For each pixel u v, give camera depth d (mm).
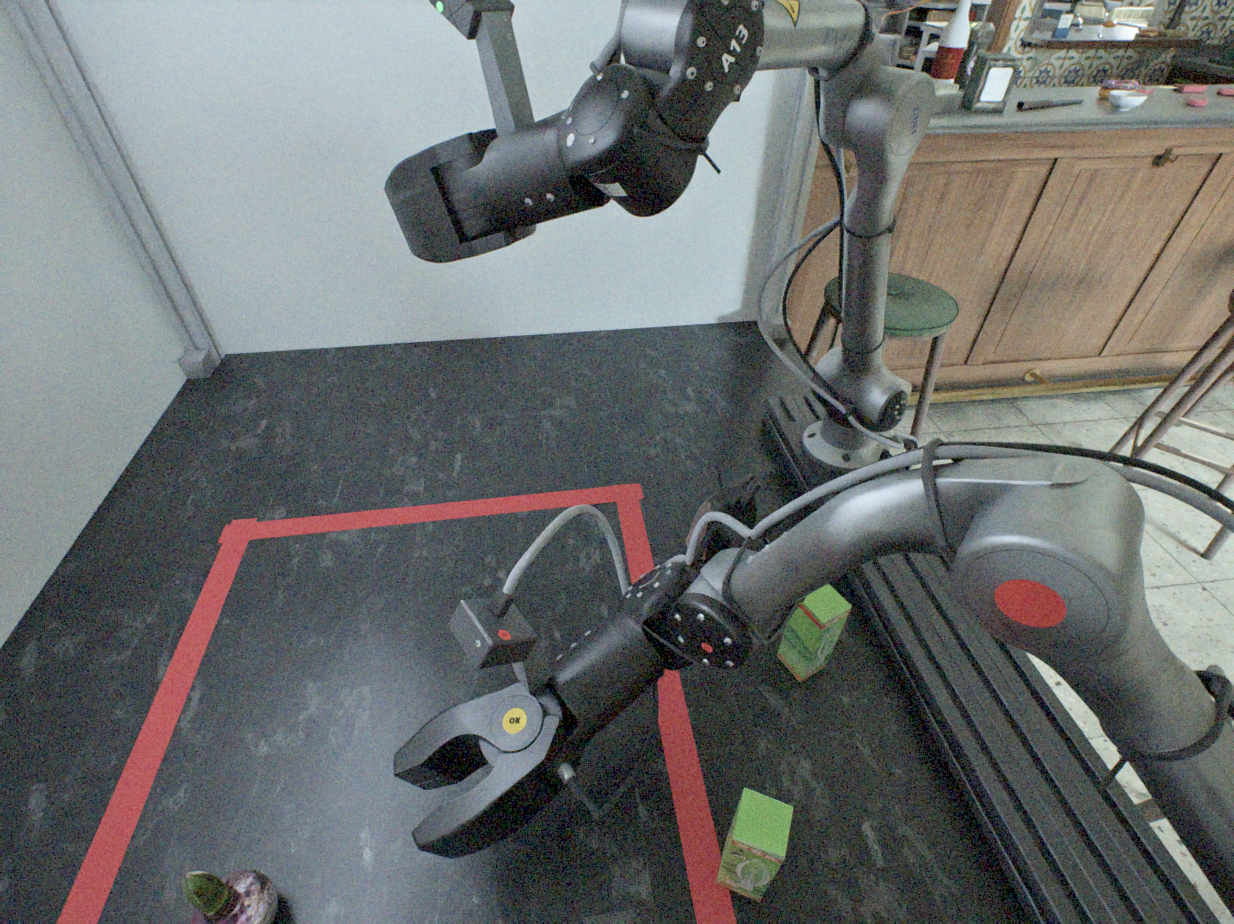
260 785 564
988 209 2001
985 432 2433
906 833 539
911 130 506
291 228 999
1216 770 275
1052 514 259
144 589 728
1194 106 1950
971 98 1859
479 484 870
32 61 784
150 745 590
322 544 783
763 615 418
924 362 2387
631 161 374
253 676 645
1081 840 500
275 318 1094
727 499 735
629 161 374
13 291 724
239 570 750
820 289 2114
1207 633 1744
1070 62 3851
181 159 914
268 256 1023
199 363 1045
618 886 507
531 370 1094
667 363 1115
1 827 536
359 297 1091
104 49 819
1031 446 327
